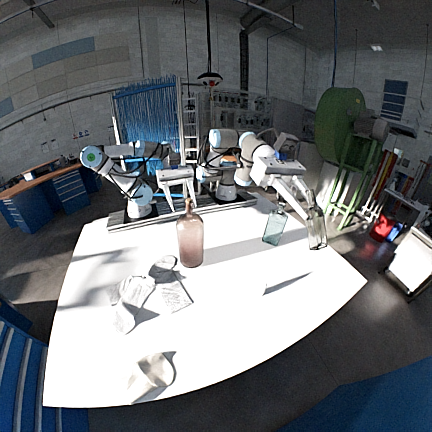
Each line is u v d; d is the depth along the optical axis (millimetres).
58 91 3394
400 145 2812
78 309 434
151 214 789
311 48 3782
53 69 2815
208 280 519
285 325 369
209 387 786
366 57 2153
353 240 1751
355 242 1713
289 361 838
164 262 589
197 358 331
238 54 4068
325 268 504
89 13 1913
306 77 4897
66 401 220
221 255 606
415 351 457
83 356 321
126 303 456
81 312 427
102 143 5199
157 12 2513
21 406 258
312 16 1840
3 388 244
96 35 2585
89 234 767
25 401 298
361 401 265
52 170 2698
